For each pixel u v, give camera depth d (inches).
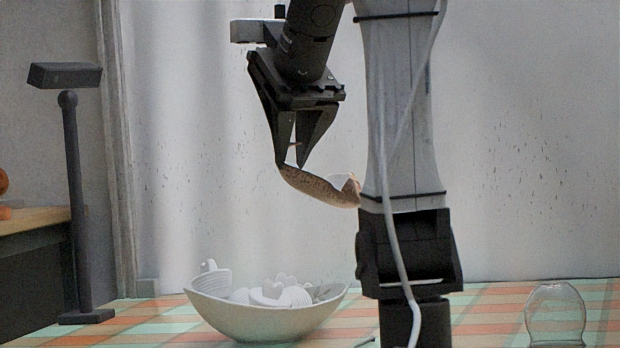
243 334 60.72
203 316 61.39
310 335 62.83
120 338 66.54
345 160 78.30
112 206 81.64
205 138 81.33
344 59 77.50
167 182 82.18
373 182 47.99
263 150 80.14
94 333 68.94
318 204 79.47
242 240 81.04
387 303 48.13
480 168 76.49
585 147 74.49
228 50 79.49
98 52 80.42
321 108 59.77
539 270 76.29
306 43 58.44
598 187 74.40
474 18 75.15
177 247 82.83
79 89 90.13
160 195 82.34
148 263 83.75
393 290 47.53
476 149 76.33
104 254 91.42
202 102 81.11
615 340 55.35
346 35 77.28
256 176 80.49
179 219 82.61
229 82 79.74
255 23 62.03
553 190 75.53
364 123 77.77
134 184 83.48
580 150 74.70
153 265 83.38
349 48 77.33
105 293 91.83
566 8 73.91
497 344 56.59
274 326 60.12
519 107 74.83
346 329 63.77
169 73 81.18
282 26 62.24
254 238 81.08
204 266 62.72
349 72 77.52
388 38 46.52
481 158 76.39
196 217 82.48
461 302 69.66
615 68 73.27
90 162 90.70
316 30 58.01
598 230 74.73
